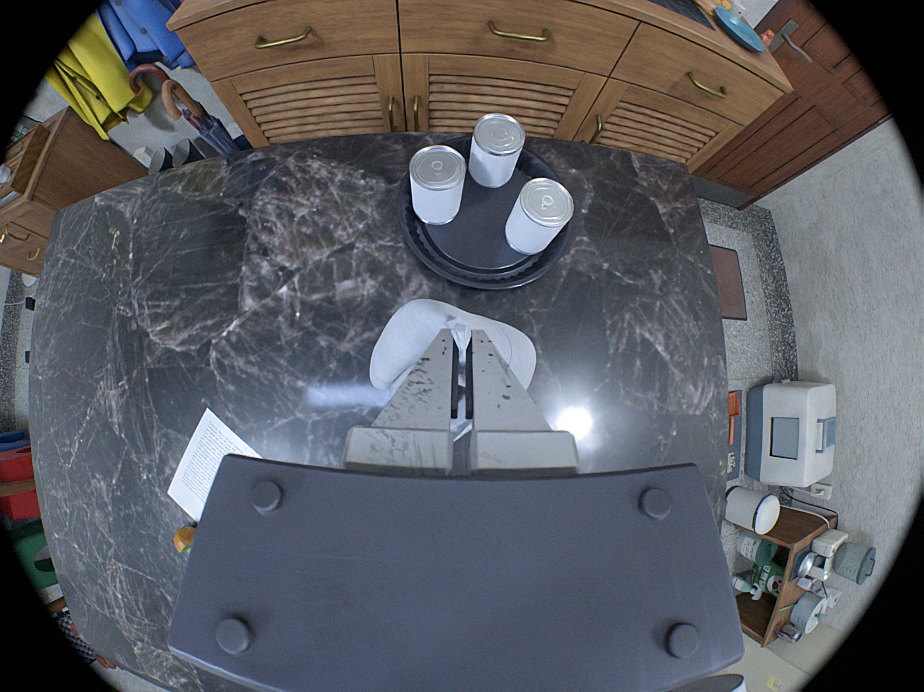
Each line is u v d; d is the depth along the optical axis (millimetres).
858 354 876
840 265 959
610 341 550
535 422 81
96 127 530
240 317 509
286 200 540
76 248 490
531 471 70
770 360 1359
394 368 325
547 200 446
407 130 683
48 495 403
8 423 946
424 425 80
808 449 915
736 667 851
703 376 557
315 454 492
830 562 693
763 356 1357
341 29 394
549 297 551
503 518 50
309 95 541
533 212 442
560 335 544
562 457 71
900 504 518
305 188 546
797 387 1018
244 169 543
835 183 895
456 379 95
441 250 537
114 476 443
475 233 544
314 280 526
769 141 872
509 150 451
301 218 538
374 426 78
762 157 986
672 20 330
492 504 52
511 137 453
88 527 413
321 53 438
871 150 622
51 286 471
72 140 576
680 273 580
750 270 1415
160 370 483
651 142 671
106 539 417
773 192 1208
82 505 419
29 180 453
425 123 662
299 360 508
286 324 514
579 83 520
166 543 439
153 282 501
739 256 1418
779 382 1208
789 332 1326
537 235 471
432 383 91
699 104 500
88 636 346
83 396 455
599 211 581
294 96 537
